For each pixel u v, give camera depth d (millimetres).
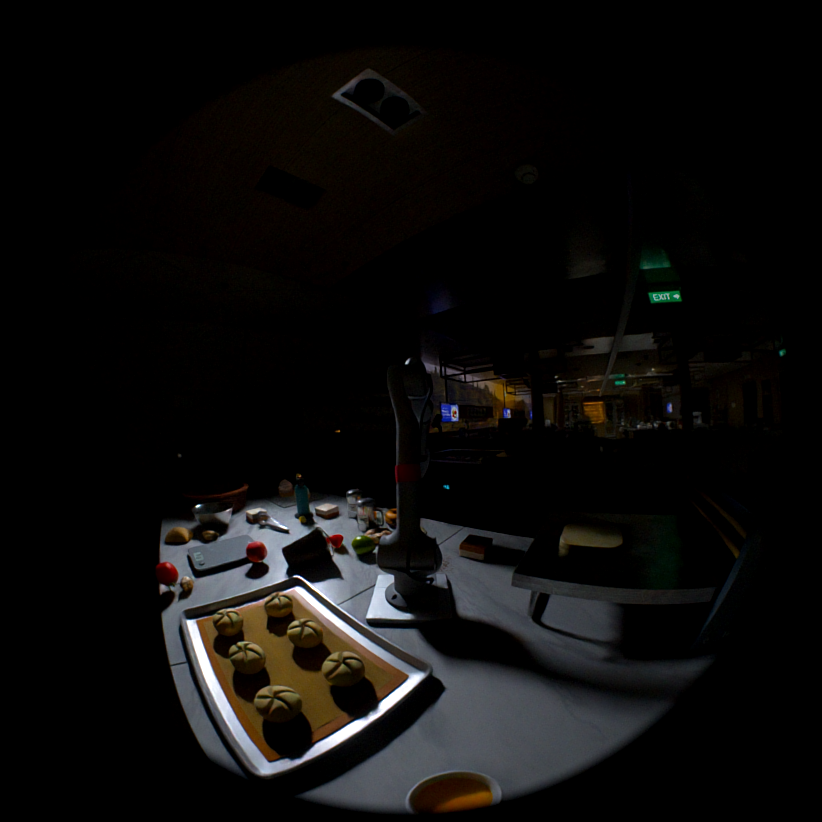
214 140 398
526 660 263
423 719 184
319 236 1314
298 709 168
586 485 1438
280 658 271
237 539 676
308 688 222
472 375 7265
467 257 1644
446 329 3239
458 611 416
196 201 707
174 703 343
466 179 903
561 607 367
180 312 1948
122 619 663
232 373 2646
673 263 1071
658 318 2108
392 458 3932
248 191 796
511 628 345
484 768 94
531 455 2023
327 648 312
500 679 238
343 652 281
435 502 2243
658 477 1093
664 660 138
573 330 3025
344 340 3788
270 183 803
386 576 543
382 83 363
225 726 107
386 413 4665
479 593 467
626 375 6039
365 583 531
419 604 420
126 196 362
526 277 1859
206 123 279
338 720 174
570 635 288
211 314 2208
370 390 4357
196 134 308
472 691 225
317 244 1393
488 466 1882
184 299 1745
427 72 290
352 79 307
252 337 2824
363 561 638
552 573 329
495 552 643
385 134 625
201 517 719
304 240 1326
